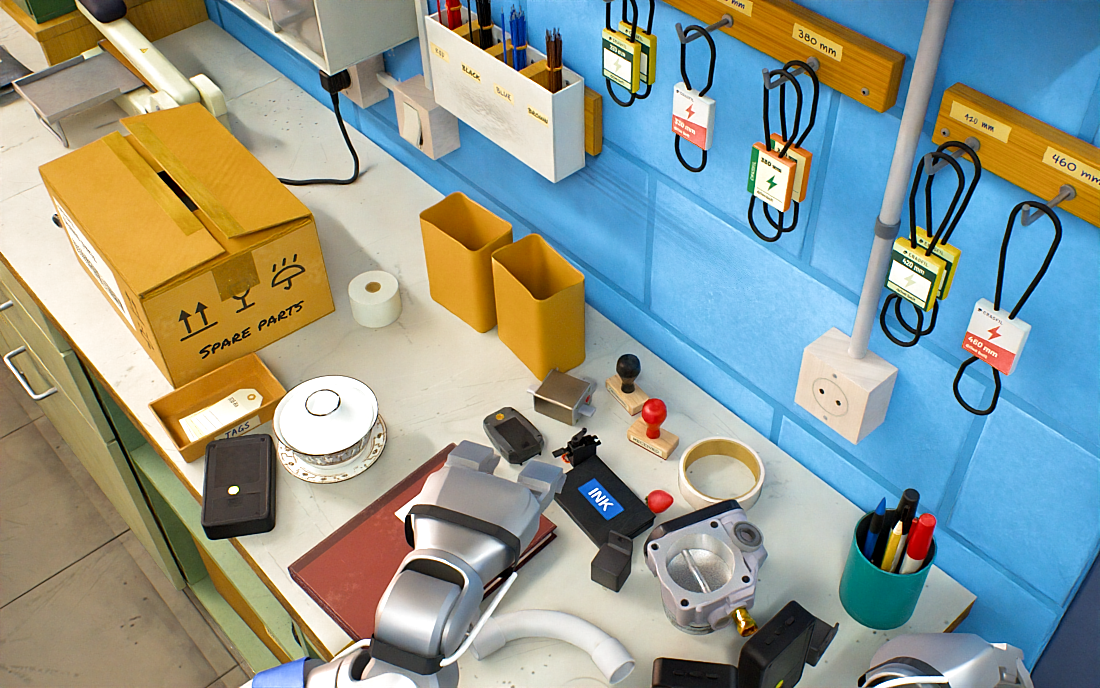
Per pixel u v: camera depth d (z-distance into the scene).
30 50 1.810
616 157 1.183
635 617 1.071
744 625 0.990
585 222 1.294
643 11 1.034
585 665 1.037
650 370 1.294
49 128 1.646
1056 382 0.880
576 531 1.141
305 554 1.104
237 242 1.238
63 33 1.715
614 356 1.311
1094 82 0.732
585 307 1.369
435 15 1.223
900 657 0.809
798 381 1.060
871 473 1.120
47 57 1.720
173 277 1.192
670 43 1.028
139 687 1.983
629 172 1.179
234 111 1.678
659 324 1.283
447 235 1.268
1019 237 0.837
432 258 1.325
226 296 1.250
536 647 1.051
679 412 1.249
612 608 1.078
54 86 1.629
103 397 1.659
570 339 1.261
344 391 1.187
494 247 1.270
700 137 0.964
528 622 1.040
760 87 0.967
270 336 1.327
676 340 1.271
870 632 1.055
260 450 1.190
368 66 1.461
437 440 1.228
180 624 2.069
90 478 2.310
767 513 1.152
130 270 1.200
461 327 1.349
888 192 0.885
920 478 1.064
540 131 1.154
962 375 0.954
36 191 1.551
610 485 1.159
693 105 0.950
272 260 1.264
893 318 0.986
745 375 1.200
